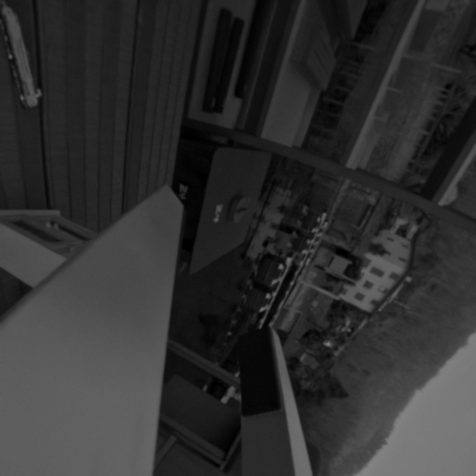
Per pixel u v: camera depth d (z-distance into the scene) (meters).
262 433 0.082
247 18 1.085
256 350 0.097
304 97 1.221
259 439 0.082
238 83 1.301
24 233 0.267
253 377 0.092
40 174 0.309
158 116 0.418
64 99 0.282
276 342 0.100
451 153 0.983
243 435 0.085
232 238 1.644
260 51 1.272
